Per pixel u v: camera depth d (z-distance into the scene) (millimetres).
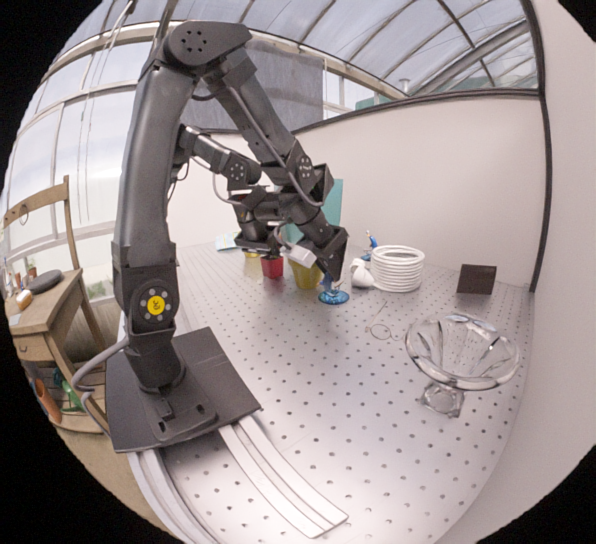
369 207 894
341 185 696
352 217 971
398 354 331
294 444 185
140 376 161
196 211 991
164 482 75
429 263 740
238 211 467
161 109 154
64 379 348
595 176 99
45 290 396
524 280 504
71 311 516
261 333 388
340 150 950
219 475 129
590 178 114
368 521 89
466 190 603
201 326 392
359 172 898
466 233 627
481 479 103
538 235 459
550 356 154
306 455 171
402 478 141
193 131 446
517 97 409
